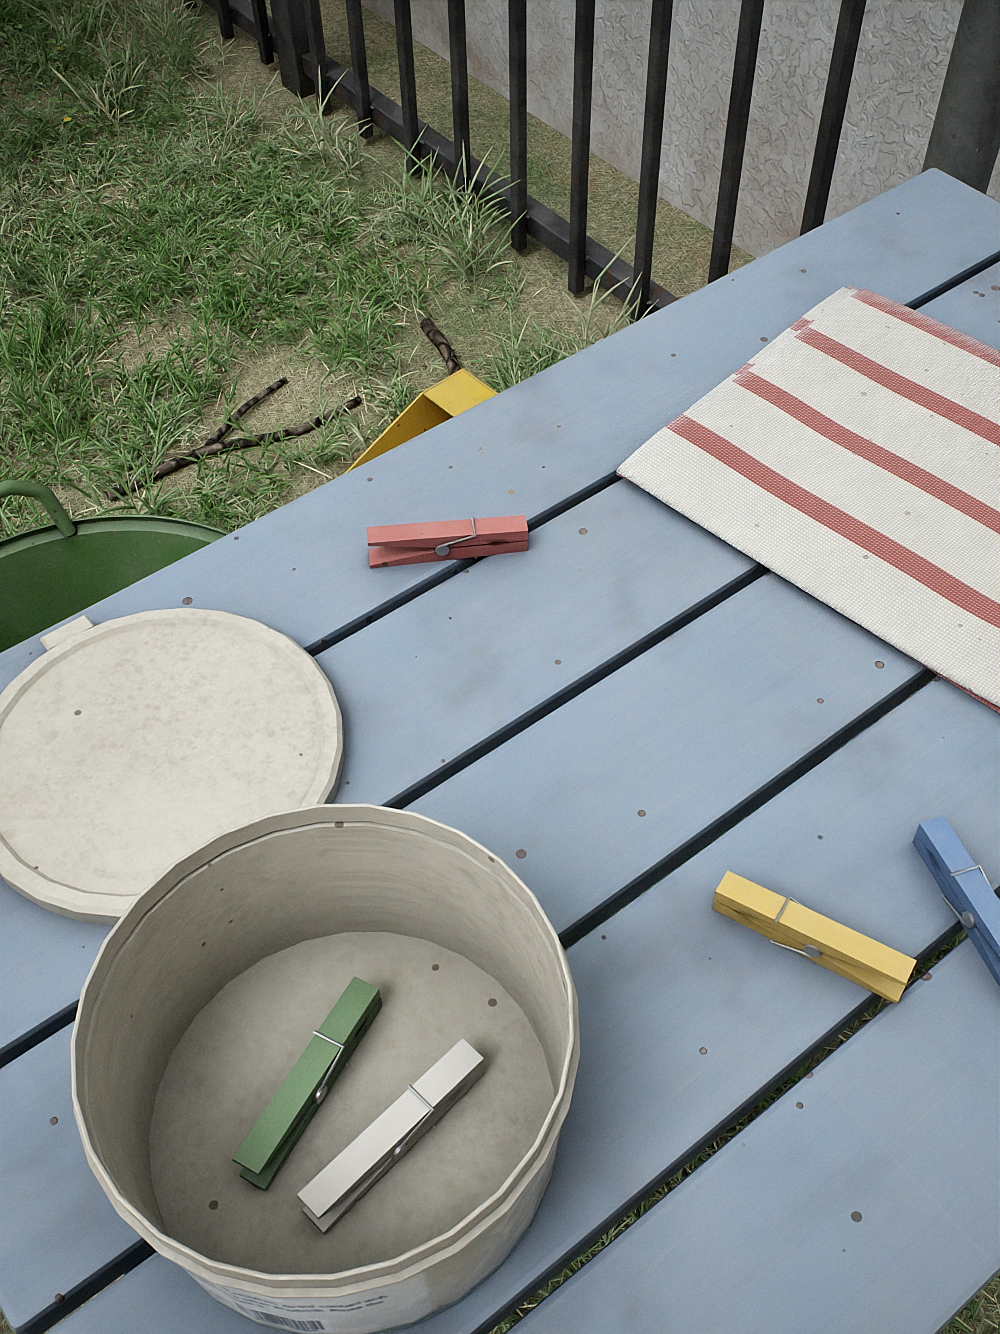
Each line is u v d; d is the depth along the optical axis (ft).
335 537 2.017
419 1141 1.440
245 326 5.538
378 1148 1.378
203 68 6.978
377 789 1.732
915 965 1.596
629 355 2.276
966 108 2.921
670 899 1.625
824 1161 1.425
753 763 1.747
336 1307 1.194
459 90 5.576
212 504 4.875
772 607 1.915
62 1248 1.383
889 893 1.625
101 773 1.723
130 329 5.609
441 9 6.807
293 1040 1.513
